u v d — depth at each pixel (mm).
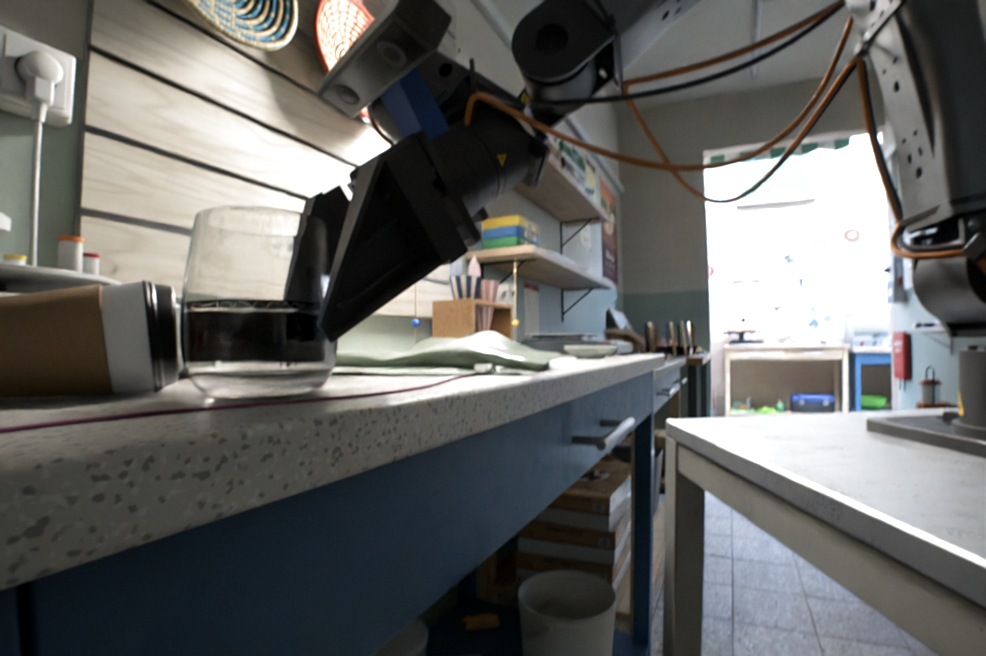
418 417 233
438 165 267
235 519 167
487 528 348
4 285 344
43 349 211
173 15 637
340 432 185
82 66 544
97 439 124
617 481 1443
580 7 308
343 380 369
